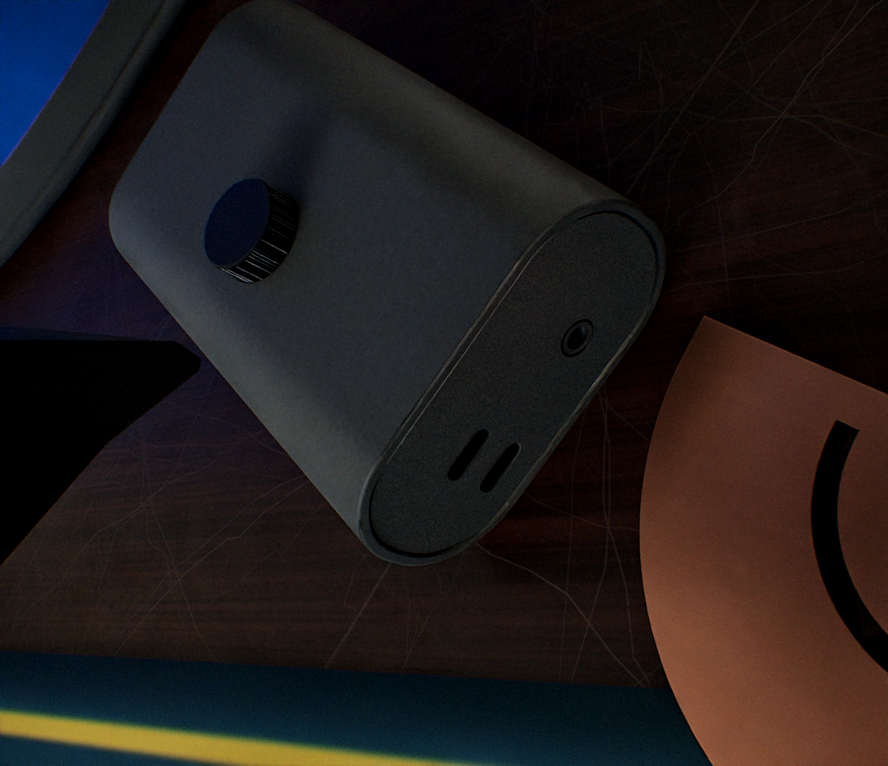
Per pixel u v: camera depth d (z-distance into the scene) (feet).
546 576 0.533
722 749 0.450
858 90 0.504
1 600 0.830
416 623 0.574
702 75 0.561
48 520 0.821
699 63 0.565
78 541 0.789
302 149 0.575
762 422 0.473
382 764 0.557
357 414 0.491
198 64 0.665
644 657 0.488
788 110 0.524
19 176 0.927
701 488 0.485
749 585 0.459
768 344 0.480
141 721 0.682
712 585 0.470
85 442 0.301
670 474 0.497
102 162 0.929
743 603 0.459
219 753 0.632
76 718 0.723
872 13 0.511
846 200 0.491
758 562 0.459
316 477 0.519
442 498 0.518
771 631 0.448
